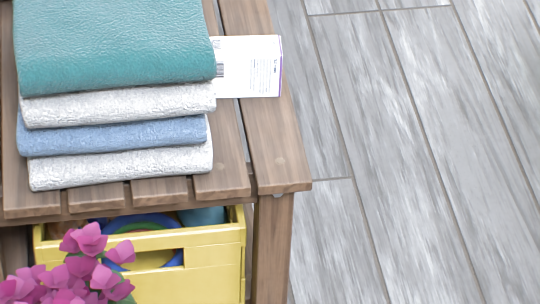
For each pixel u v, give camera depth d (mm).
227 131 1587
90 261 1265
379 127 2261
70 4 1443
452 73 2374
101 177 1489
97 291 1281
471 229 2091
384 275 2014
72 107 1409
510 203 2137
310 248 2050
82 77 1379
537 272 2029
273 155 1559
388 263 2033
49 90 1380
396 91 2332
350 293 1986
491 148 2232
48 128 1446
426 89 2339
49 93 1388
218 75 1601
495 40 2449
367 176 2172
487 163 2204
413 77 2362
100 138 1452
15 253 1838
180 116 1466
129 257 1264
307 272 2013
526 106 2315
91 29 1414
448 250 2057
